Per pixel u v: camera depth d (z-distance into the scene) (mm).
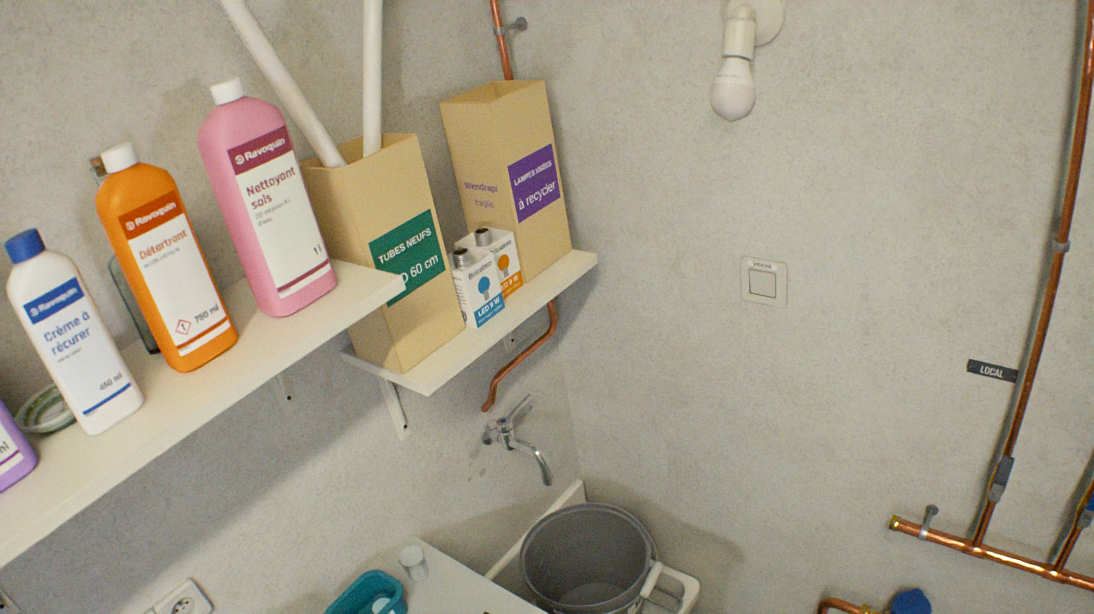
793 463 1208
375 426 1104
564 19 1038
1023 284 785
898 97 781
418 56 1008
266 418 934
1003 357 850
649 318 1259
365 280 781
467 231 1179
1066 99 646
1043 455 870
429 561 1167
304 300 739
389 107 989
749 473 1295
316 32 861
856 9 757
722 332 1166
